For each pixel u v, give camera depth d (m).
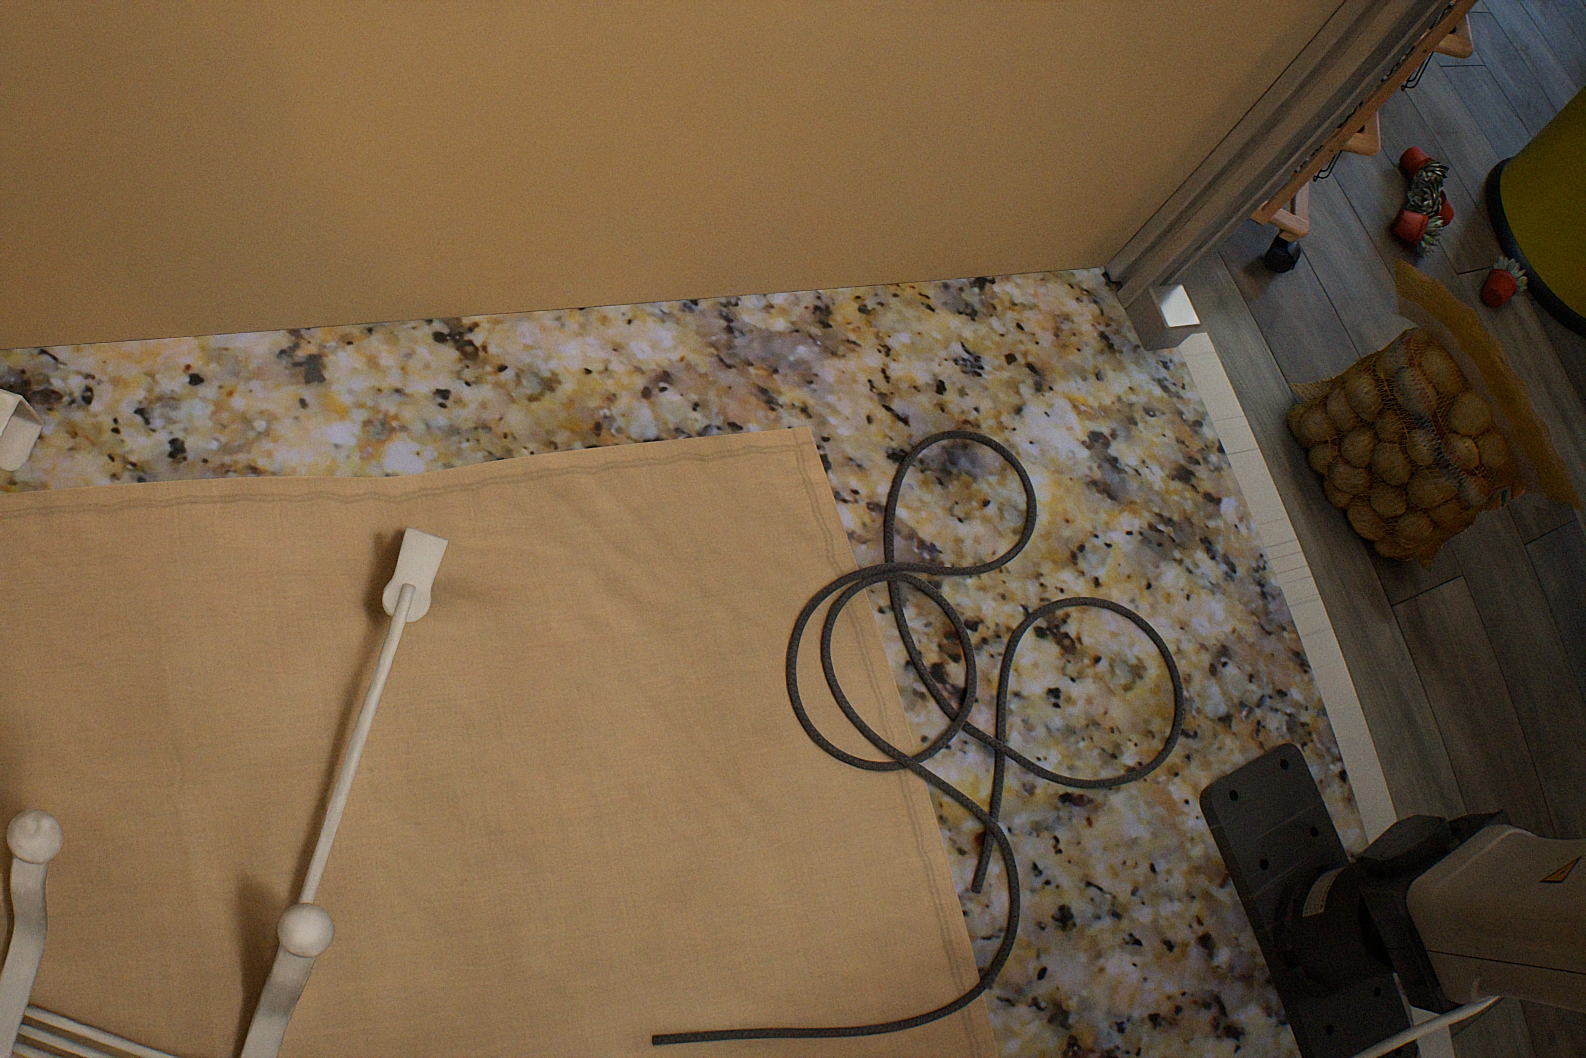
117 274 0.569
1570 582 1.586
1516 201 1.931
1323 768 0.592
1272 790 0.571
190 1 0.436
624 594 0.590
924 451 0.660
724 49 0.512
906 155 0.603
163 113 0.483
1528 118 2.192
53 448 0.583
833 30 0.513
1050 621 0.617
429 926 0.497
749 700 0.572
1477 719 1.437
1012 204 0.663
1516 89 2.237
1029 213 0.675
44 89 0.459
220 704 0.533
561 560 0.595
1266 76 0.599
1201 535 0.659
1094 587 0.631
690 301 0.686
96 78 0.460
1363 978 0.485
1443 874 0.406
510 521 0.601
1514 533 1.617
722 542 0.613
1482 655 1.493
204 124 0.493
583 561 0.596
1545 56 2.343
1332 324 1.768
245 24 0.451
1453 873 0.402
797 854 0.536
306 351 0.633
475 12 0.468
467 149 0.538
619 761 0.548
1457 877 0.398
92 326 0.602
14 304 0.574
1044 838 0.555
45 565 0.552
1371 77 0.561
